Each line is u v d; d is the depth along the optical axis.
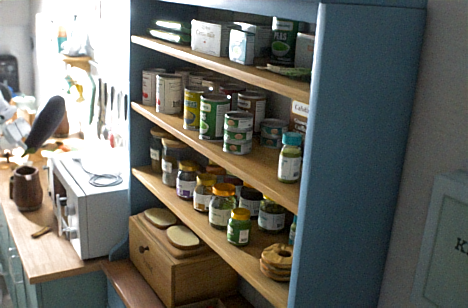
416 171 1.038
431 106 0.986
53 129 2.126
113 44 2.572
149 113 1.555
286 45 1.196
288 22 1.179
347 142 0.943
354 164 0.971
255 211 1.414
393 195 1.062
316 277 1.015
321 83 0.868
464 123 0.927
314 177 0.927
